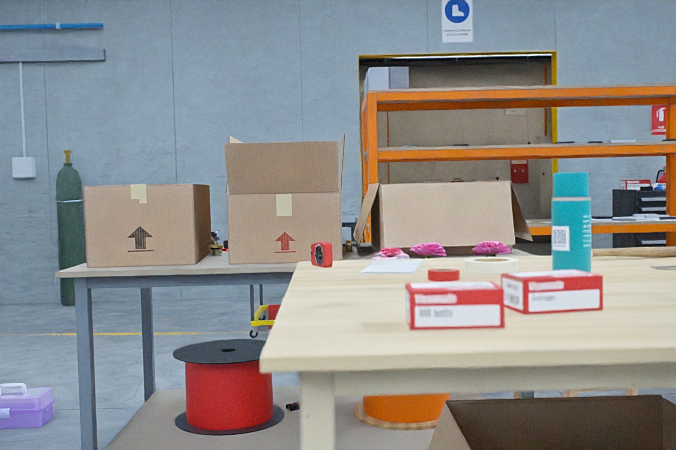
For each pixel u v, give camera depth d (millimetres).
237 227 2311
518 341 850
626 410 1667
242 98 7009
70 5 6948
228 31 6976
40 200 7037
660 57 7032
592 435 1670
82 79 6984
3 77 6975
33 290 7080
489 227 2395
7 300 7082
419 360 805
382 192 2430
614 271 1495
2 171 7019
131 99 6998
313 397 846
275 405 2828
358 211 7075
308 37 6987
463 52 7010
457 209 2414
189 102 7006
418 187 2436
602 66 7031
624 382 849
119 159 7026
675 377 850
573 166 7076
